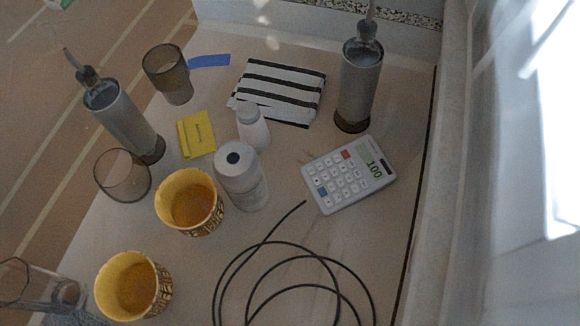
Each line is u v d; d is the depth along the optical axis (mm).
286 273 527
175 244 558
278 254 544
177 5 2093
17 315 1196
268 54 762
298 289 514
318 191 579
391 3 636
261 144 613
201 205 584
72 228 1381
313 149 637
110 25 2047
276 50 767
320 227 563
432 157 412
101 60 1890
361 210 573
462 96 450
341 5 683
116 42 1957
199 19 855
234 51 773
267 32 797
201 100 708
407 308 326
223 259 543
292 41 778
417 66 724
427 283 334
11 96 1802
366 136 621
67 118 1691
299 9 727
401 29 683
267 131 613
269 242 546
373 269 522
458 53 489
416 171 603
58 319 497
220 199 554
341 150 613
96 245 561
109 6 2152
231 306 504
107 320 496
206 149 645
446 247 351
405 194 582
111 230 574
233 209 586
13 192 1481
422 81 703
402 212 566
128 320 413
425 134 639
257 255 544
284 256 541
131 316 426
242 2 759
